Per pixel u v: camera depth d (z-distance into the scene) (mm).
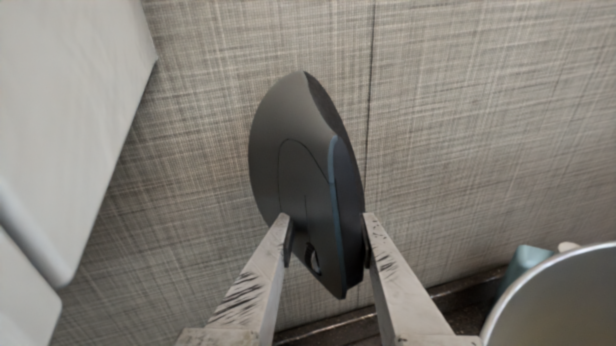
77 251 67
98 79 97
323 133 127
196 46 202
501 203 377
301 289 366
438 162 313
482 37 252
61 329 303
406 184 318
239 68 217
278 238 140
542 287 181
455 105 281
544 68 285
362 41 229
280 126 160
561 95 308
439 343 79
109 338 327
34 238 56
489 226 397
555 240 461
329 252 141
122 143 107
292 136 149
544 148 344
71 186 70
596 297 201
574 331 218
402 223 349
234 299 101
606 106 334
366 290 399
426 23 234
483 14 241
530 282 169
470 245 408
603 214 458
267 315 100
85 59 90
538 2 248
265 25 206
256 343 82
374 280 124
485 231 400
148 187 247
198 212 271
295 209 155
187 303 329
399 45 236
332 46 225
